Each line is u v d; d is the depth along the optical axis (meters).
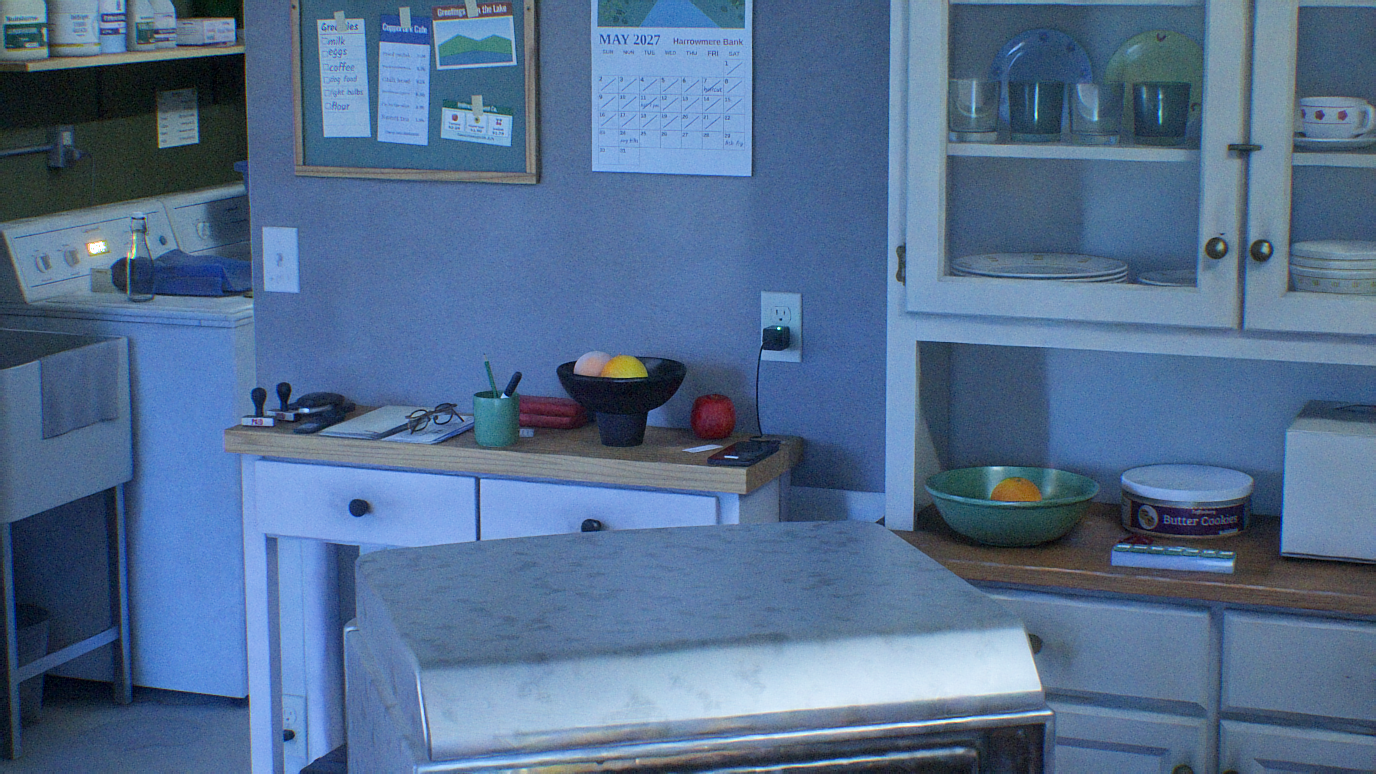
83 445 5.709
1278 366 3.915
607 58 4.235
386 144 4.406
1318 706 3.545
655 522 4.051
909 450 3.843
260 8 4.463
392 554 3.343
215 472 5.868
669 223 4.252
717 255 4.231
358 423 4.293
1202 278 3.622
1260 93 3.552
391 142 4.402
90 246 6.257
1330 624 3.524
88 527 6.020
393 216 4.436
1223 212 3.597
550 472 4.094
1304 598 3.513
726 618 3.027
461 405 4.448
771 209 4.184
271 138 4.497
